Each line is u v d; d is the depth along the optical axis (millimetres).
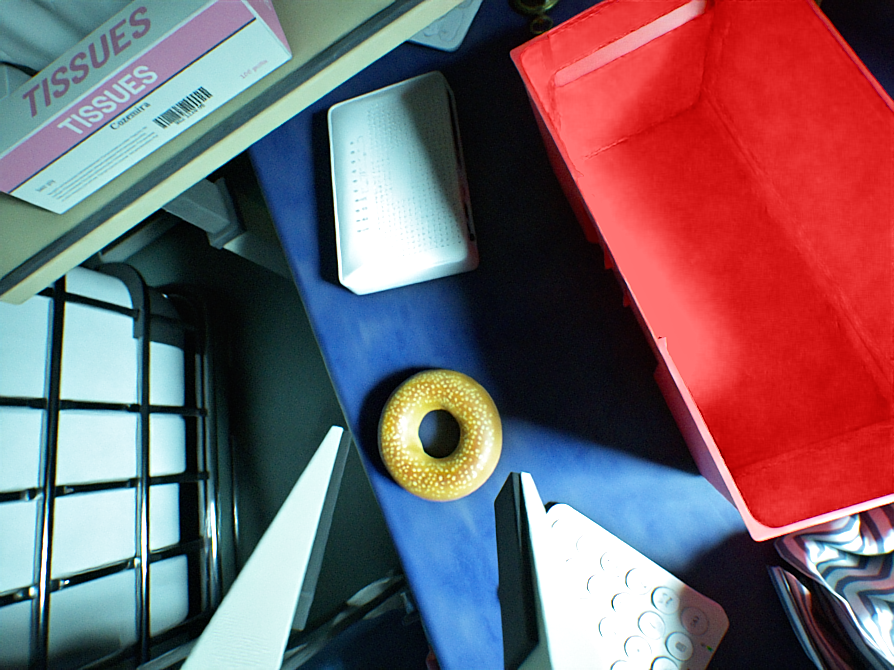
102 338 1117
